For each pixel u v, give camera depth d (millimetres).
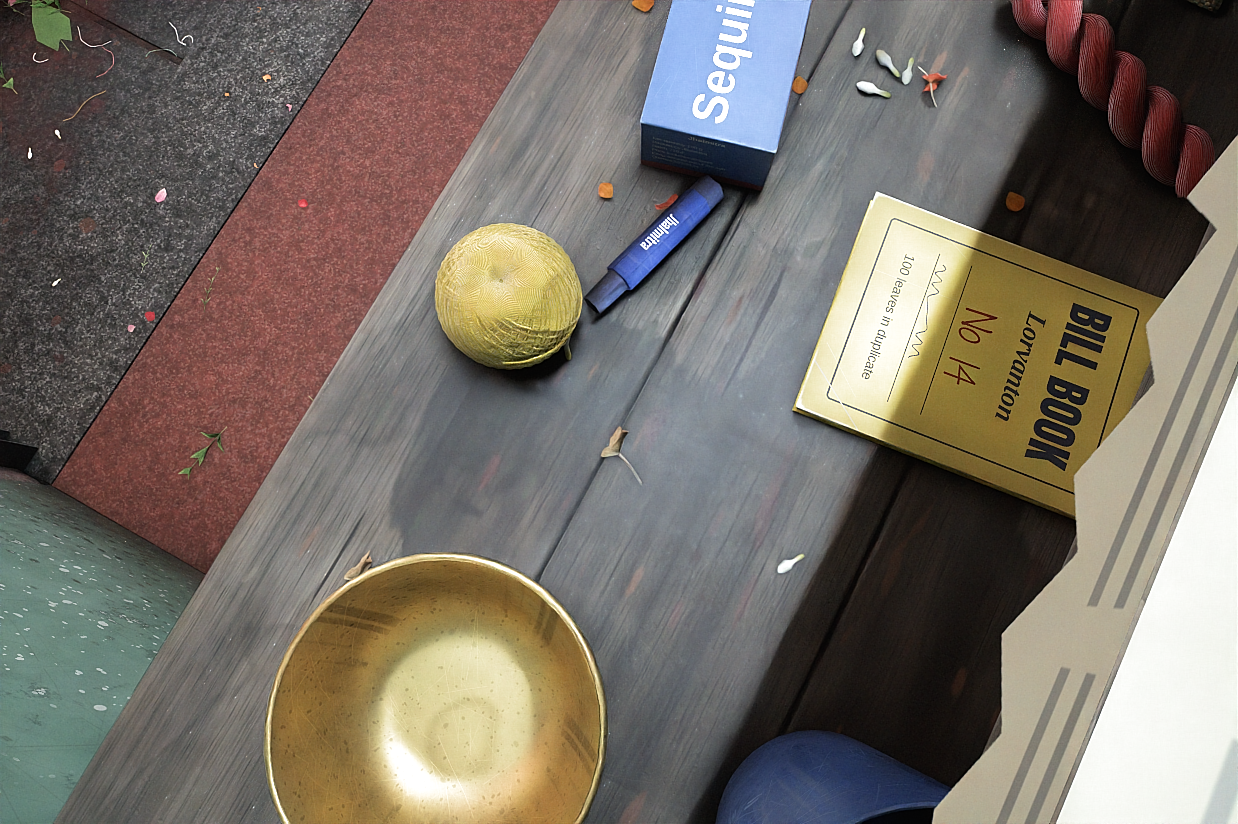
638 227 468
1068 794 81
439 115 1360
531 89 485
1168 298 113
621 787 411
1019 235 468
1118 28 487
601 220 469
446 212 471
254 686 422
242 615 429
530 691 417
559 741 403
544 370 451
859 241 452
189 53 1383
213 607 430
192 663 425
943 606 426
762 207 469
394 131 1355
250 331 1292
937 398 437
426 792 406
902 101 480
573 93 484
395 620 412
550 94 484
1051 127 476
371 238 1320
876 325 444
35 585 850
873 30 489
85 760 592
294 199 1334
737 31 435
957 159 474
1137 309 445
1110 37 453
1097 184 470
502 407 447
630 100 483
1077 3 457
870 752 348
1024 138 476
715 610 427
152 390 1276
